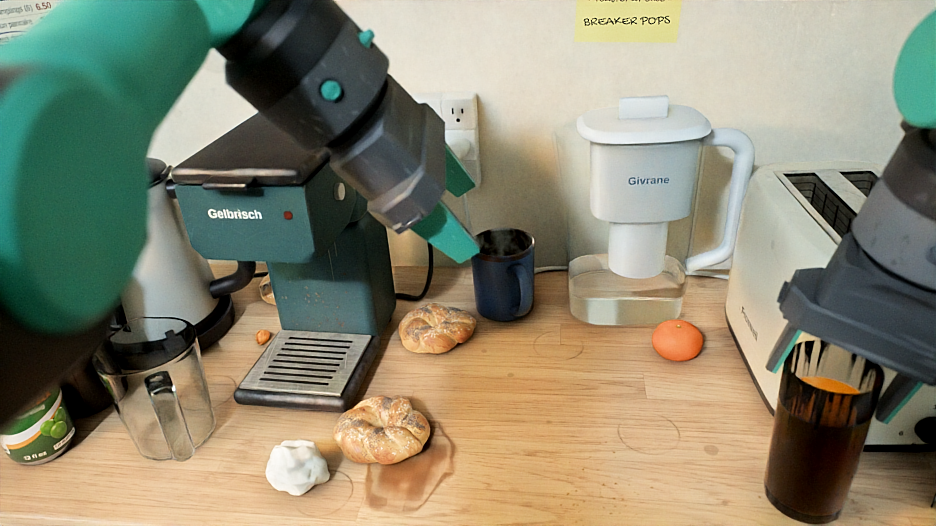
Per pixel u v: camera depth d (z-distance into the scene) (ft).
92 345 0.709
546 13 2.780
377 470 2.125
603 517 1.907
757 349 2.275
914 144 1.331
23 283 0.577
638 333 2.660
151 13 1.024
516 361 2.559
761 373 2.242
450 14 2.838
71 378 2.358
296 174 1.922
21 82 0.578
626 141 2.305
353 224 2.427
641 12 2.722
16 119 0.562
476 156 2.992
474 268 2.741
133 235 0.741
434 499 2.007
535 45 2.848
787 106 2.815
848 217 2.114
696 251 3.189
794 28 2.670
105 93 0.674
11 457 2.218
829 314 1.546
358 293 2.547
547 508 1.948
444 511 1.966
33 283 0.583
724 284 2.927
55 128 0.601
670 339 2.440
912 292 1.409
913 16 2.589
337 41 1.383
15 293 0.577
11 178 0.551
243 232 2.060
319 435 2.283
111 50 0.929
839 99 2.772
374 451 2.101
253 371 2.470
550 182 3.132
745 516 1.876
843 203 2.145
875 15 2.607
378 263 2.621
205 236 2.096
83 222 0.649
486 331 2.746
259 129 2.284
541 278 3.083
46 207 0.595
